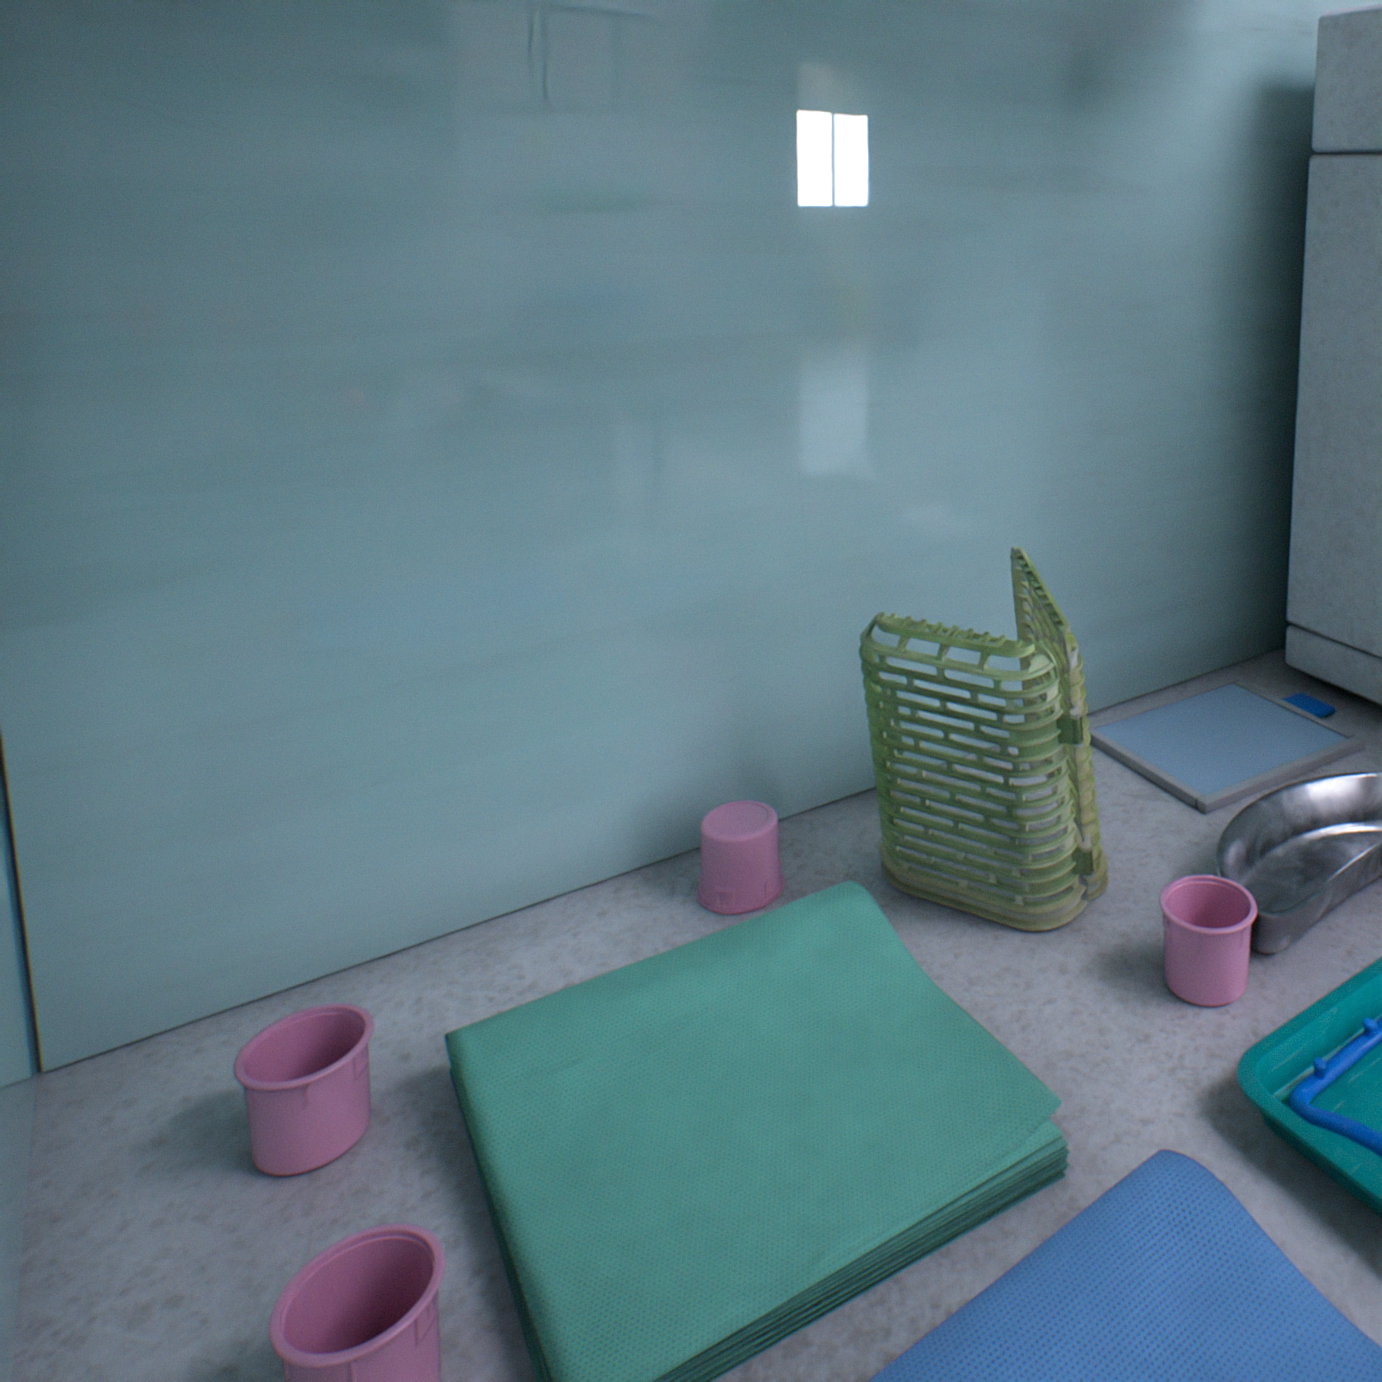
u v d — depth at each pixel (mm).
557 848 664
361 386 574
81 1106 513
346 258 563
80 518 513
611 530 660
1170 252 905
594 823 676
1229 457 978
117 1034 545
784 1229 440
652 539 676
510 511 625
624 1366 388
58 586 511
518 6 596
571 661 656
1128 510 913
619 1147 476
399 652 600
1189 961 585
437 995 587
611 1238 435
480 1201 469
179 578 538
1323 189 913
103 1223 456
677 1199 452
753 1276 421
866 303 744
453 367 599
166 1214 460
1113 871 704
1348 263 900
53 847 522
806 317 719
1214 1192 428
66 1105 513
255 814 569
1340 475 922
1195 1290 396
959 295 788
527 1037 513
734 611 714
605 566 661
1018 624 737
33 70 484
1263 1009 587
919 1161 471
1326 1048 551
